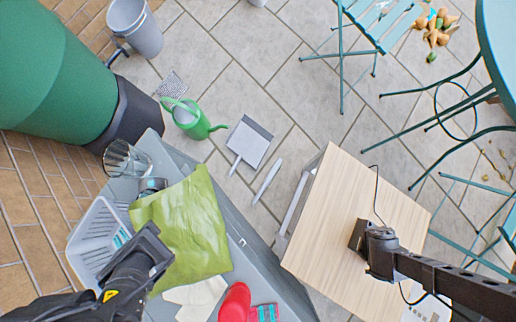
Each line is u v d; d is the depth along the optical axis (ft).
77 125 1.921
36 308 0.428
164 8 4.002
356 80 3.685
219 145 3.430
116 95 2.339
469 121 3.568
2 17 1.103
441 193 3.298
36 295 1.153
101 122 2.183
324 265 1.636
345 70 3.720
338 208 1.724
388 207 1.726
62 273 1.405
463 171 3.375
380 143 2.994
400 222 1.701
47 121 1.629
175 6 4.010
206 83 3.648
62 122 1.756
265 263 2.075
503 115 3.611
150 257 0.807
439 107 3.614
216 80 3.659
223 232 1.459
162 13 3.975
